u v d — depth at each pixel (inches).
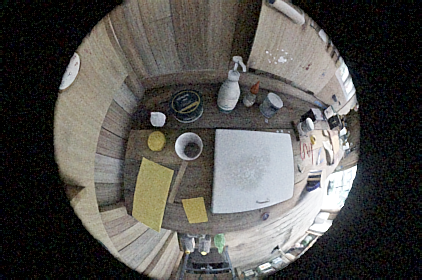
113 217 4.49
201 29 7.94
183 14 5.23
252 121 12.78
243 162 9.82
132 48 7.53
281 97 15.08
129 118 14.43
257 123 12.67
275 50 7.79
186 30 7.91
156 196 8.88
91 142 4.77
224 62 13.65
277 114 13.40
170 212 8.29
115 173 9.64
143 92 16.04
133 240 5.44
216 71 13.12
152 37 7.75
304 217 22.27
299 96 15.00
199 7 4.34
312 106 15.32
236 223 7.72
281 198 7.74
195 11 4.97
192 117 11.81
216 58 12.96
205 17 6.02
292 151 10.96
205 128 12.59
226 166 9.70
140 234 8.53
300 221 21.91
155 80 13.81
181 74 13.44
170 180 9.70
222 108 12.18
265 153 10.12
